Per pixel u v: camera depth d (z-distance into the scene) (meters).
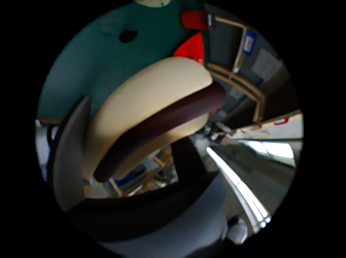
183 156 0.070
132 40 0.080
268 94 0.207
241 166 1.645
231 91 0.565
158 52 0.150
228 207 1.143
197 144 7.557
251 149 1.377
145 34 0.082
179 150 0.075
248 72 0.246
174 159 0.078
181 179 0.059
